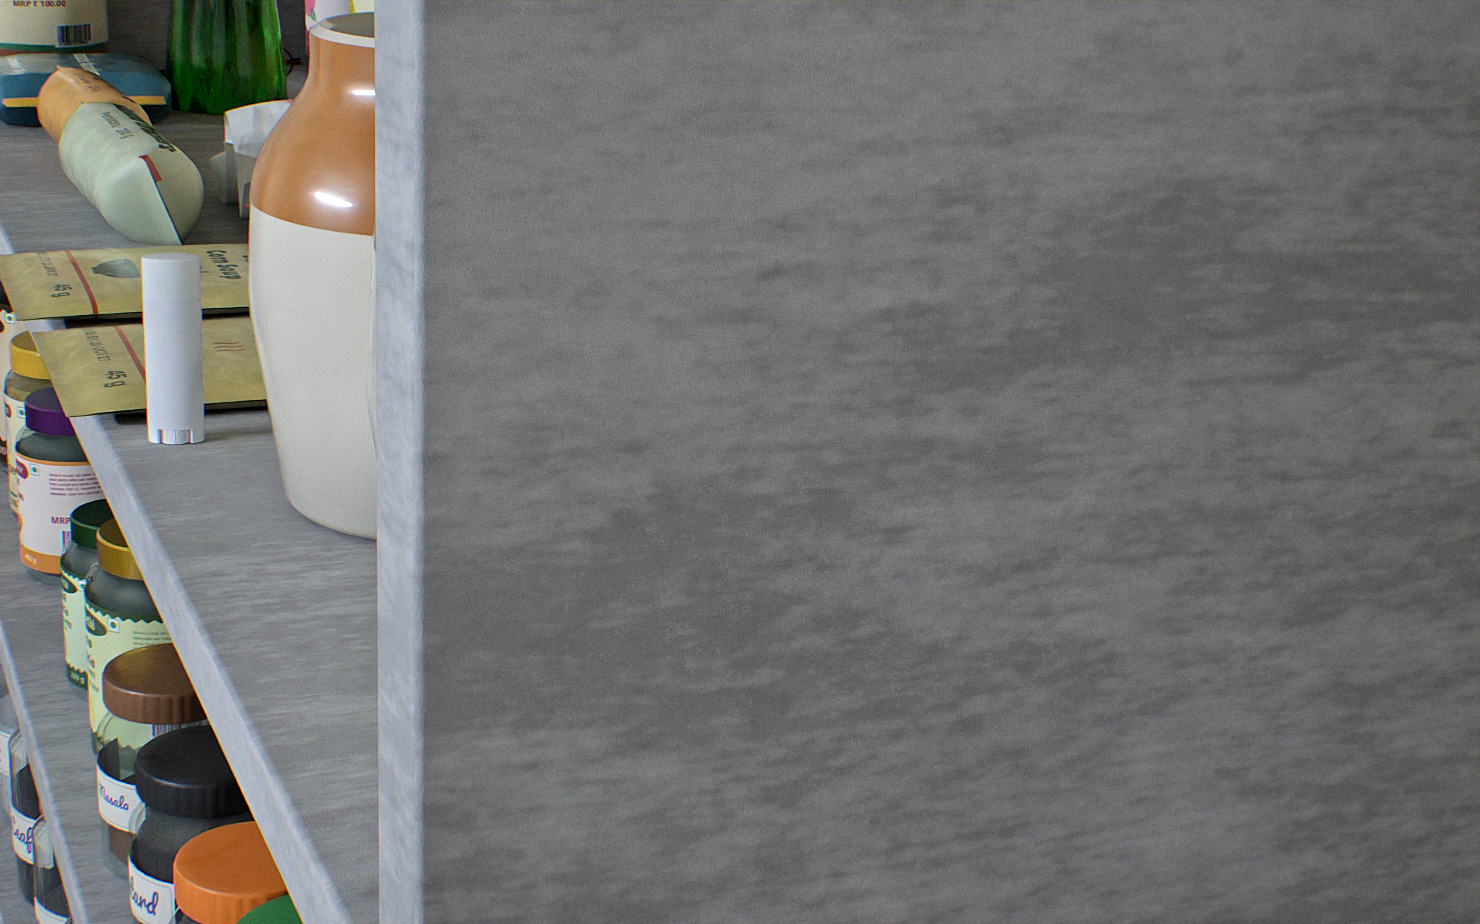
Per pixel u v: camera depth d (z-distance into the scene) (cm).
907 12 45.3
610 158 43.8
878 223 46.5
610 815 48.3
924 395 48.2
